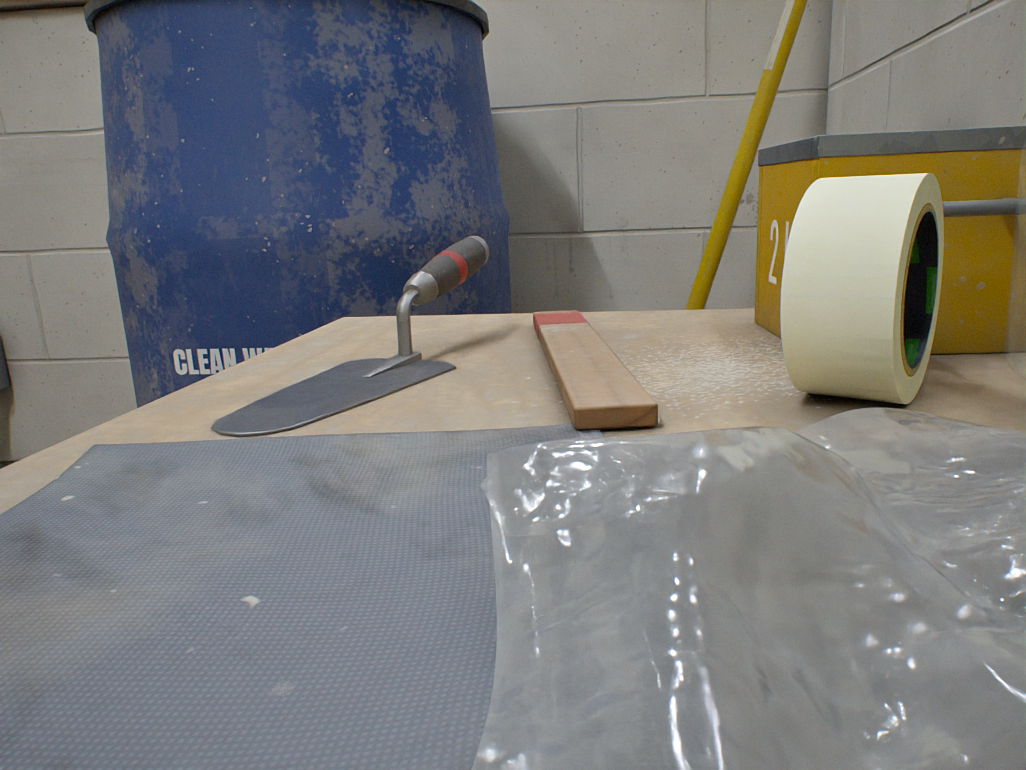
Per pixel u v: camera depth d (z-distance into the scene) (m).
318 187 0.895
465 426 0.380
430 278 0.542
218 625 0.206
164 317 0.950
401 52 0.925
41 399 1.635
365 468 0.323
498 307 1.105
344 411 0.417
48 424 1.648
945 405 0.383
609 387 0.392
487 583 0.222
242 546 0.254
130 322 1.014
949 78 0.805
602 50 1.339
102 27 0.946
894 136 0.463
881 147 0.464
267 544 0.254
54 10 1.435
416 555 0.242
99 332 1.582
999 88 0.699
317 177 0.893
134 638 0.201
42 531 0.271
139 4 0.883
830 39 1.293
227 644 0.197
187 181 0.896
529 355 0.545
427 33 0.951
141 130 0.914
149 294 0.957
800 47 1.302
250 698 0.175
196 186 0.895
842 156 0.467
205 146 0.885
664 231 1.400
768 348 0.536
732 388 0.432
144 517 0.281
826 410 0.383
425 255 0.966
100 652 0.196
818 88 1.314
